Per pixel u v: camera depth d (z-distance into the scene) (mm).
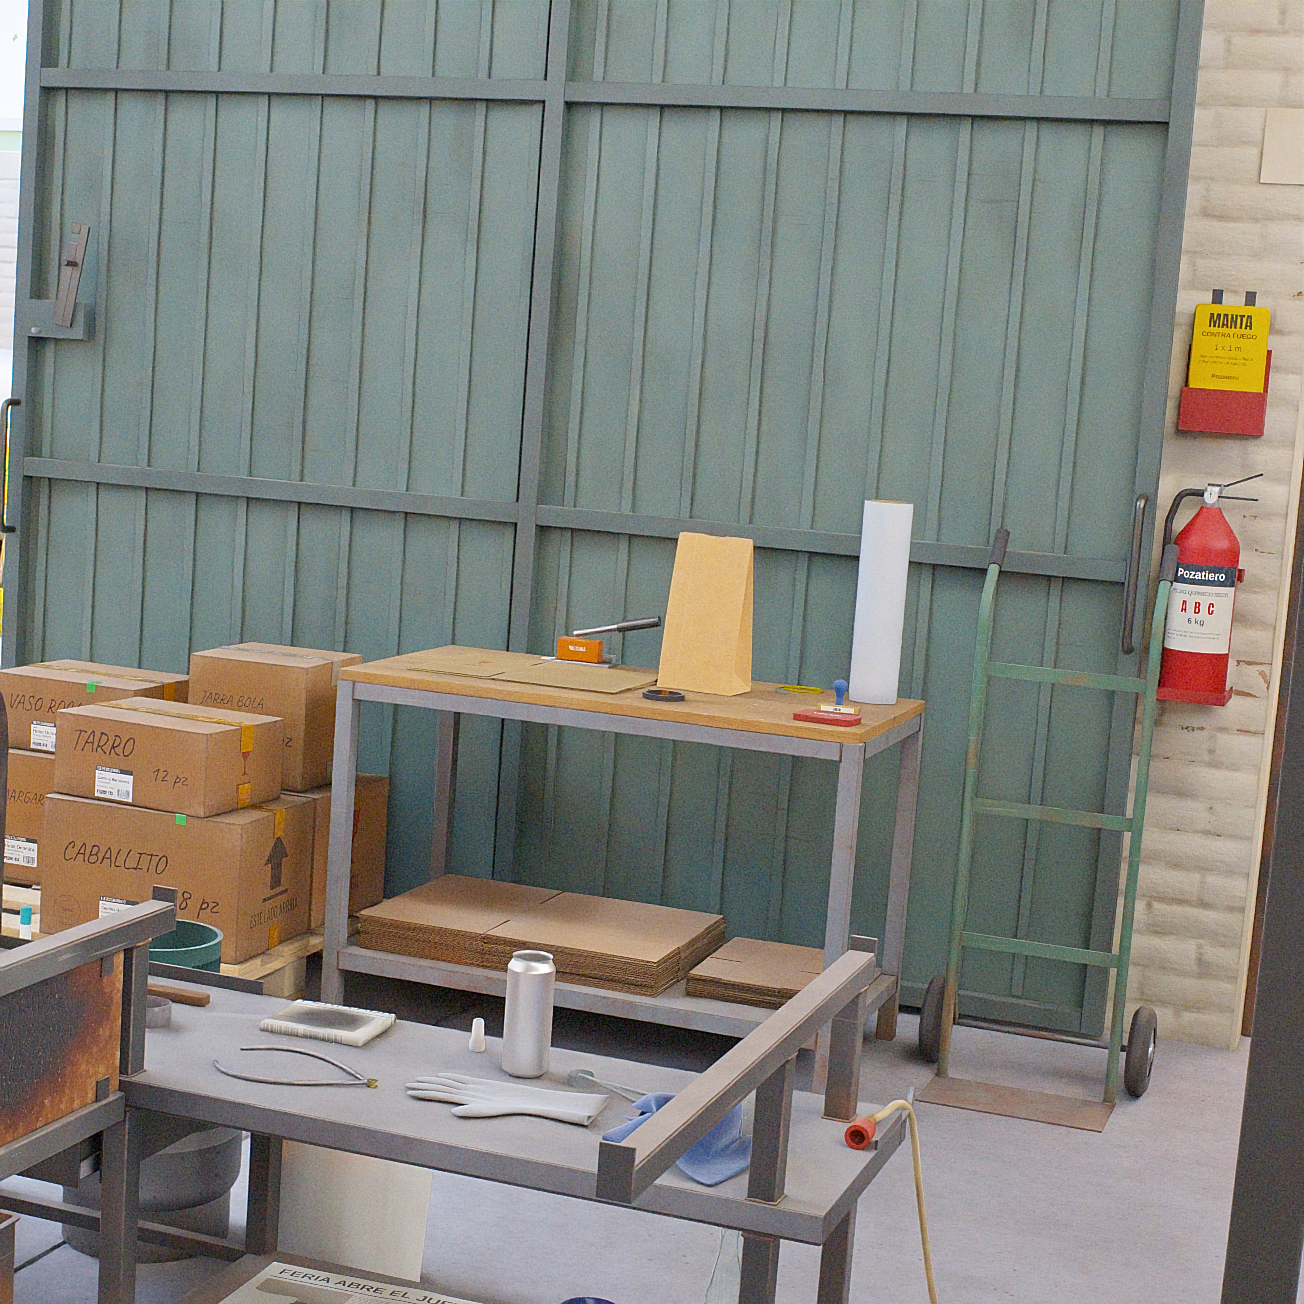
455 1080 3097
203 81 5925
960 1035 5388
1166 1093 5042
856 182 5419
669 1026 5289
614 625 5383
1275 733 5464
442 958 5095
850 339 5460
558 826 5834
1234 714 5348
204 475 6033
